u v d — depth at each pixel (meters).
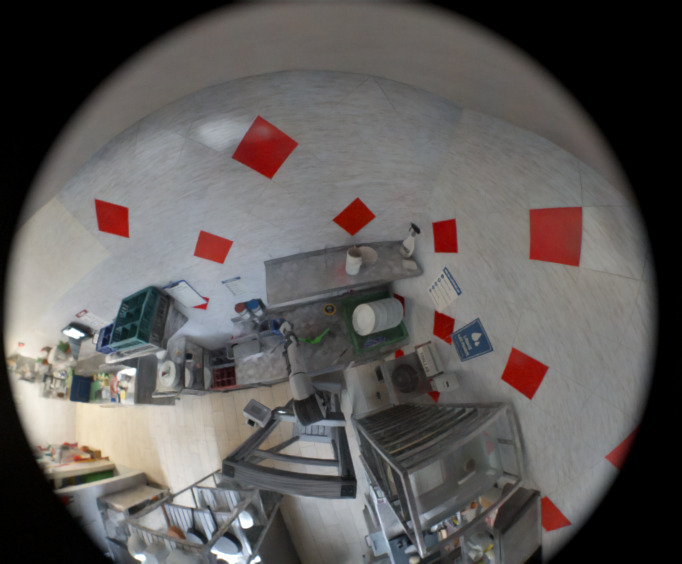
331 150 0.522
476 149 0.393
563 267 0.254
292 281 0.989
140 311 0.753
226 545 0.456
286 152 0.491
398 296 1.570
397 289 1.557
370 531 0.873
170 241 0.629
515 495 0.298
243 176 0.526
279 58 0.128
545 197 0.236
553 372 0.317
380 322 1.322
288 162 0.533
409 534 0.350
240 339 1.368
